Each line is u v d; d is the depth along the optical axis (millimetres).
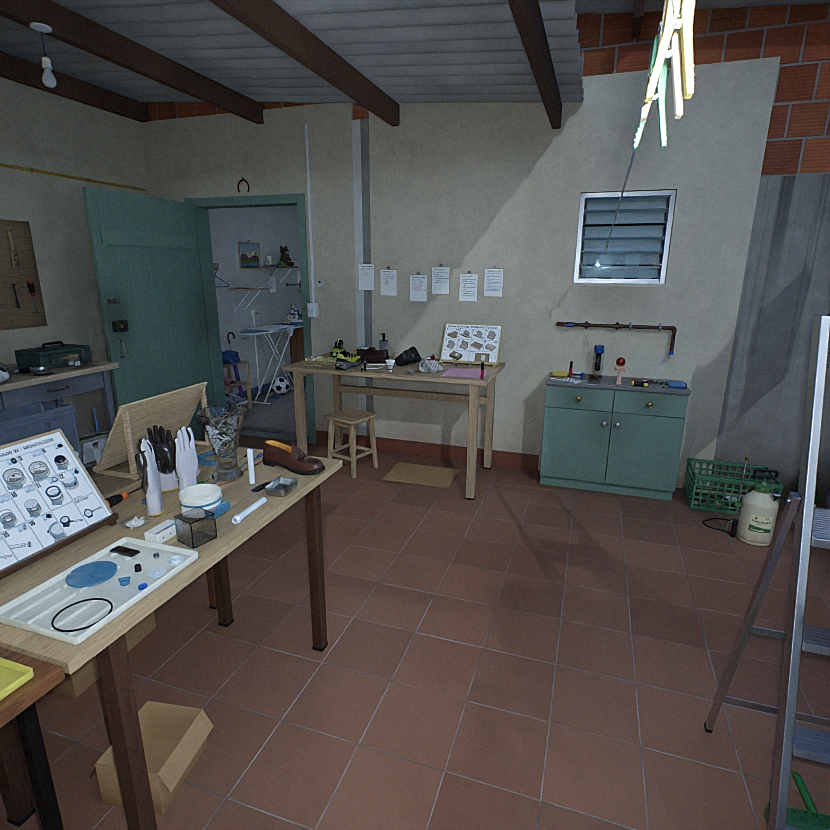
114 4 2551
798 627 1248
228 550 1476
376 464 4211
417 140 3855
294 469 1990
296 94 3797
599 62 3402
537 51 2287
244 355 6207
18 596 1235
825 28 3011
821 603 2537
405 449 4523
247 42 2902
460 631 2329
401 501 3624
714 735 1816
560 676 2075
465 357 3962
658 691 2003
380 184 4023
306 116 4075
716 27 3168
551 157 3601
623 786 1635
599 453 3673
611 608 2492
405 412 4436
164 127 4493
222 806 1568
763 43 3119
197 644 2241
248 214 6042
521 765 1702
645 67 3329
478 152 3742
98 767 1535
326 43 2788
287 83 3599
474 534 3180
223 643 2247
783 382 3493
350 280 4298
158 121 4497
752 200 3300
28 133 3689
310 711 1905
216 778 1654
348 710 1911
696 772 1681
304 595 2581
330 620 2397
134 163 4533
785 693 1261
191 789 1619
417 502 3610
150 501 1621
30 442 1489
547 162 3617
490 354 3911
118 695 1204
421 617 2422
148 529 1553
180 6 2577
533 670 2105
